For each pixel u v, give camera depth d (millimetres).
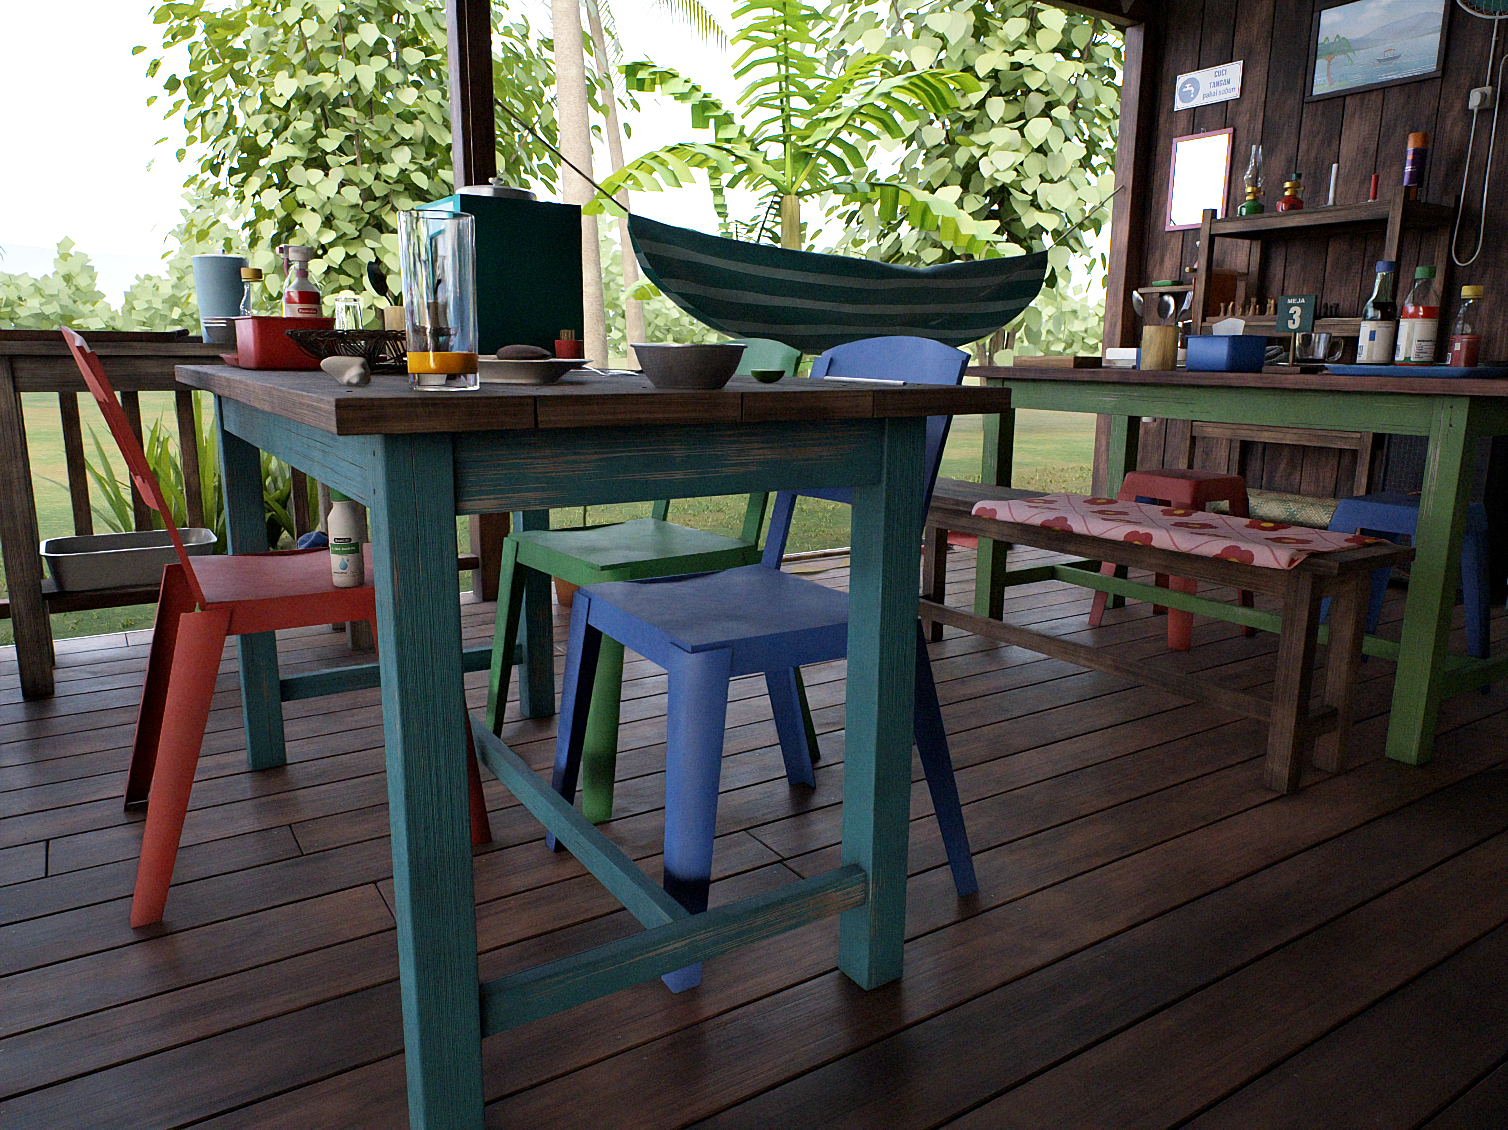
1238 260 4257
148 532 2642
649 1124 1065
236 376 1248
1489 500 3273
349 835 1687
